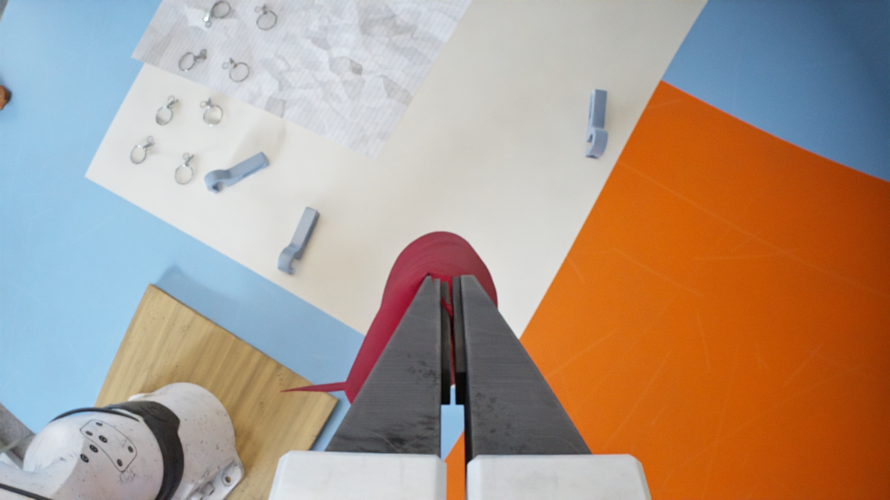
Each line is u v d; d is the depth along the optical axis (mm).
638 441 488
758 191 444
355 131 532
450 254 182
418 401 76
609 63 467
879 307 427
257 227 562
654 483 486
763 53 435
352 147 534
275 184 555
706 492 473
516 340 85
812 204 434
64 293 625
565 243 493
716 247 457
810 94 429
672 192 464
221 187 569
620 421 491
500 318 92
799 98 431
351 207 538
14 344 651
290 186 551
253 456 564
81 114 607
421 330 92
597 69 471
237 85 557
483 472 58
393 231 531
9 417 1775
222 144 566
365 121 528
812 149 431
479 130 504
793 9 428
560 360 502
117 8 587
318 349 556
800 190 435
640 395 485
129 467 379
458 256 179
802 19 427
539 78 485
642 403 485
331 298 549
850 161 425
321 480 62
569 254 493
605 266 485
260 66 550
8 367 656
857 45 420
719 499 471
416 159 520
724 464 468
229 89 559
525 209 500
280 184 554
